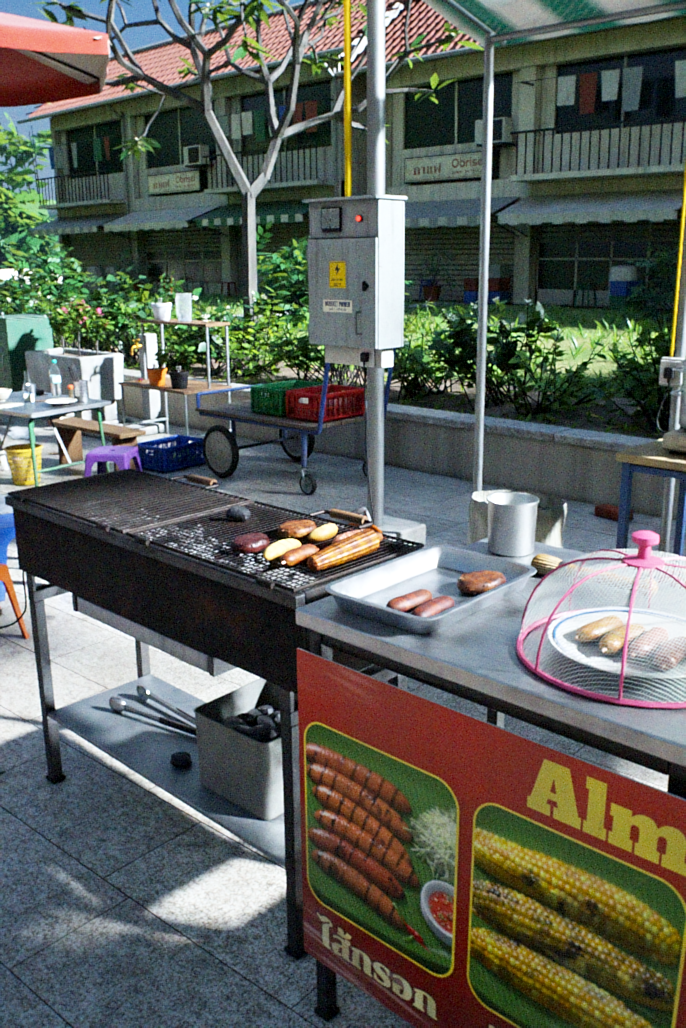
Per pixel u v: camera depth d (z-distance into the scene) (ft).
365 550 5.832
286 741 5.737
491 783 4.210
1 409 18.057
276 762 6.398
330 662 4.813
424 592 4.894
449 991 4.686
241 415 19.080
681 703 3.802
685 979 3.691
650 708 3.814
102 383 25.506
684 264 10.565
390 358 13.013
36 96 16.450
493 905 4.352
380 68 12.464
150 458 20.363
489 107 11.921
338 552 5.673
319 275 13.076
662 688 3.999
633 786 3.688
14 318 27.100
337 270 12.817
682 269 10.599
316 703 4.958
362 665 5.891
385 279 12.502
